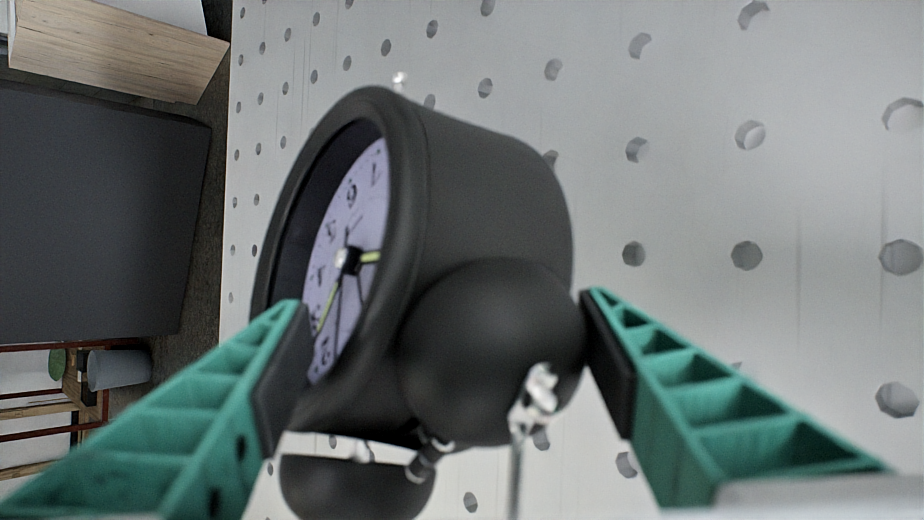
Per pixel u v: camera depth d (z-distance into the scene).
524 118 0.318
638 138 0.271
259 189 0.549
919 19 0.195
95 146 2.663
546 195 0.126
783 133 0.224
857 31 0.208
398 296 0.101
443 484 0.354
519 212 0.118
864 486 0.058
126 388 3.914
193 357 3.065
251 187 0.562
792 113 0.222
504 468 0.319
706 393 0.080
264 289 0.157
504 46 0.330
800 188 0.219
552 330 0.094
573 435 0.288
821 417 0.212
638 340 0.097
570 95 0.296
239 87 0.590
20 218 2.564
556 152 0.310
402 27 0.399
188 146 2.937
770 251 0.226
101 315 2.933
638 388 0.086
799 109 0.220
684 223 0.251
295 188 0.159
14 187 2.511
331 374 0.105
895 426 0.196
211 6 3.057
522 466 0.092
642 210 0.265
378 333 0.101
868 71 0.205
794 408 0.074
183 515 0.063
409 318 0.098
